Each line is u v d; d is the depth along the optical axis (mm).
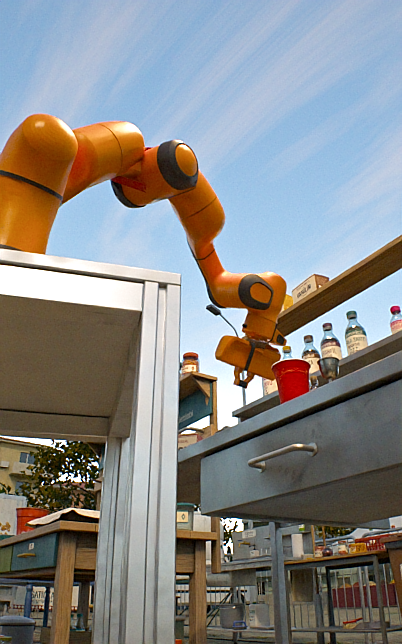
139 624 364
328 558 4055
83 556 1677
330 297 1649
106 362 690
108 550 784
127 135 979
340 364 1412
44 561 1708
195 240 1222
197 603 1826
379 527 1278
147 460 427
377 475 753
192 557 1910
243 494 913
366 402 736
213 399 2253
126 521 422
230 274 1340
